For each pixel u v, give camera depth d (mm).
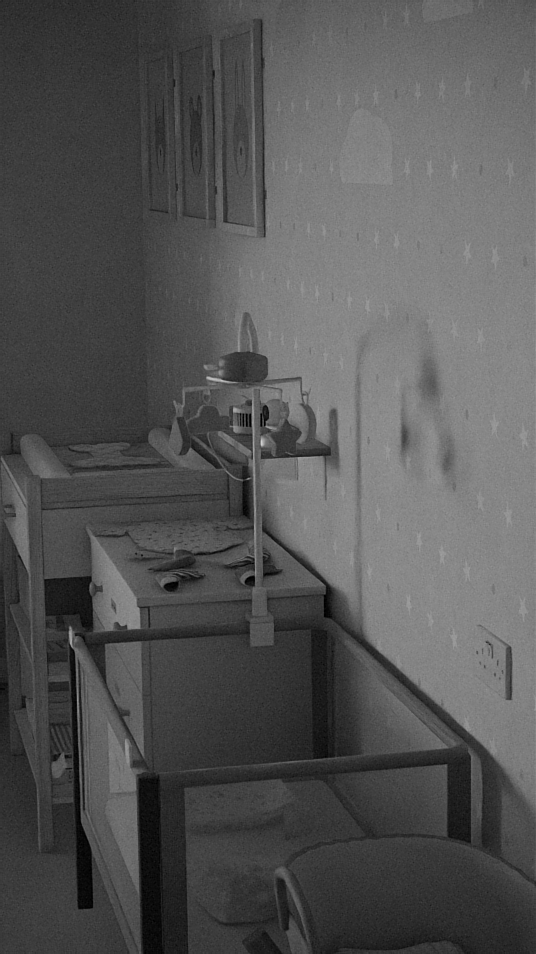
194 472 4775
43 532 4716
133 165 6231
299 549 4294
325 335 3958
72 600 5242
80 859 3892
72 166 6189
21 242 6192
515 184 2800
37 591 4726
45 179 6176
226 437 4178
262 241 4504
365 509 3720
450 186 3098
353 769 3011
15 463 5328
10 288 6208
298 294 4175
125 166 6226
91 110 6173
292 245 4206
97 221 6235
